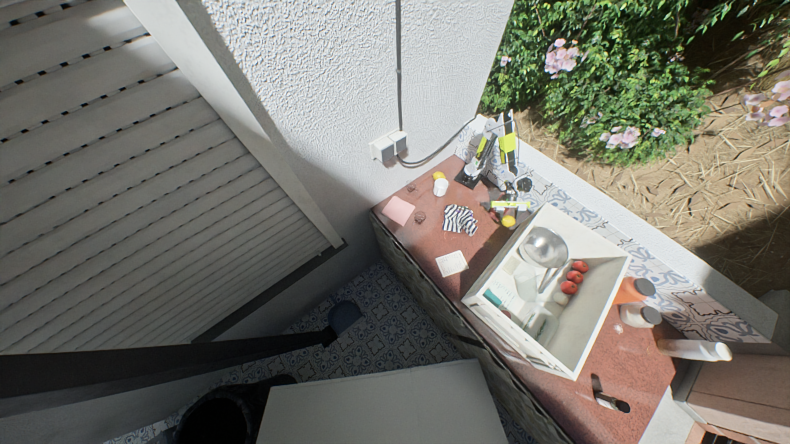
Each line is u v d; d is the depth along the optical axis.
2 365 0.256
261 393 1.167
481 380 0.950
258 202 0.638
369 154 0.842
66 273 0.425
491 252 1.027
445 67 0.762
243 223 0.658
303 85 0.503
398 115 0.772
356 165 0.840
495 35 0.804
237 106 0.420
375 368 1.594
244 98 0.444
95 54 0.270
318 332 1.481
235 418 1.258
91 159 0.337
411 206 1.159
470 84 0.935
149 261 0.540
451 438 0.805
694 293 0.719
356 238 1.338
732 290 0.692
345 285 1.905
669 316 0.836
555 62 0.840
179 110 0.374
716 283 0.706
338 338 1.698
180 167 0.439
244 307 1.033
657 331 0.838
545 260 0.974
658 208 0.889
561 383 0.767
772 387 0.571
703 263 0.743
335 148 0.709
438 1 0.562
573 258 0.980
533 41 1.015
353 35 0.492
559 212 0.876
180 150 0.417
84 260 0.433
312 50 0.461
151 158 0.394
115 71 0.291
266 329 1.459
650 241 0.792
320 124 0.608
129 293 0.560
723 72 0.787
